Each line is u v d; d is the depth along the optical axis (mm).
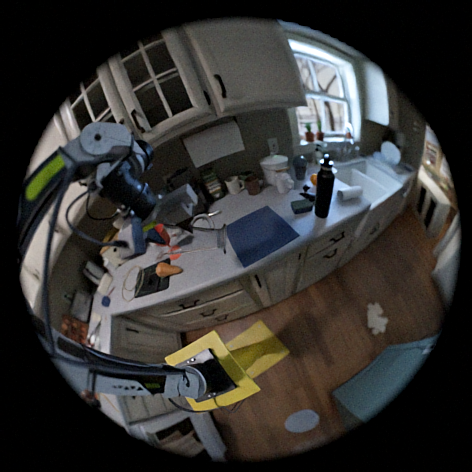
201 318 815
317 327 892
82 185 266
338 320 851
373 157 817
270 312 1129
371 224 642
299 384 590
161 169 668
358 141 754
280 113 592
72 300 402
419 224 815
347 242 709
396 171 566
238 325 1124
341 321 832
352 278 1032
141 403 209
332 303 975
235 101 314
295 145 754
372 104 342
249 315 1165
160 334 849
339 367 556
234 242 568
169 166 675
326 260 762
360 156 864
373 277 920
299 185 720
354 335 687
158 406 275
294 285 910
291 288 892
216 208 784
